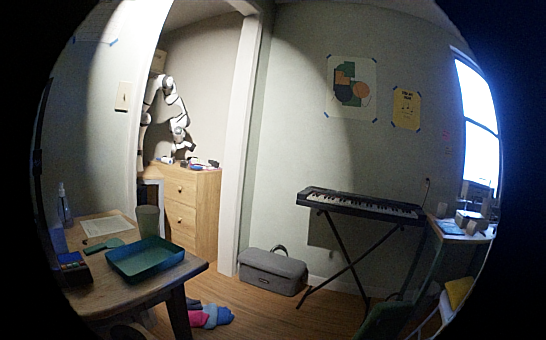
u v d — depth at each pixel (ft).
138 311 1.264
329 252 5.334
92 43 1.552
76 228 1.594
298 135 5.493
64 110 1.518
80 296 0.734
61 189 1.478
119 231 1.917
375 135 4.710
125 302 0.987
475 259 2.943
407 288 4.389
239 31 5.981
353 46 4.678
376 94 4.600
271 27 5.427
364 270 4.950
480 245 2.922
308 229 5.538
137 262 1.489
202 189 5.484
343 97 4.943
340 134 5.062
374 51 4.463
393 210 3.800
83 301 0.709
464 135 3.765
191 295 4.476
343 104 4.960
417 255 4.108
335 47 4.880
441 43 3.421
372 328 2.628
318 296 5.011
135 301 1.064
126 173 2.621
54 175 1.509
